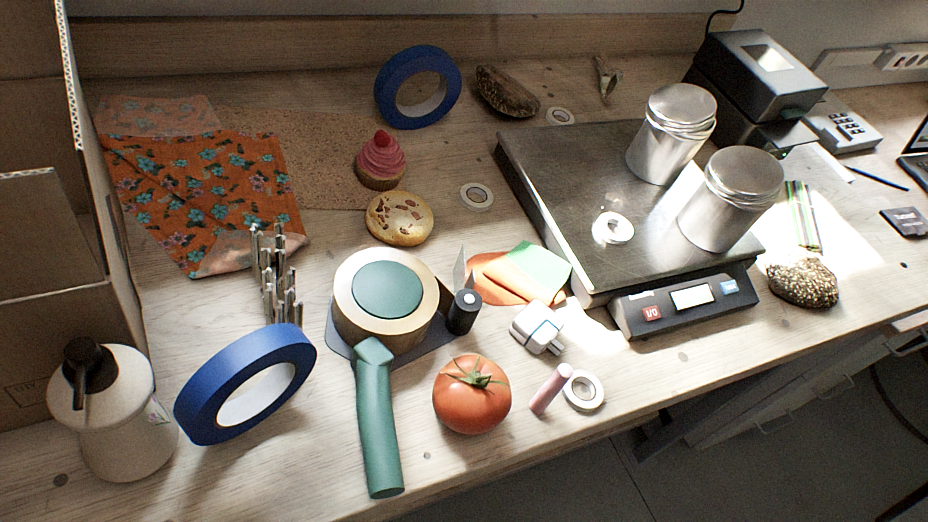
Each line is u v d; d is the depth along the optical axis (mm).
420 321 595
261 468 524
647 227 763
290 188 726
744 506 1607
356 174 768
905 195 1346
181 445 520
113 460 456
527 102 885
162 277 616
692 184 842
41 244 346
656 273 716
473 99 932
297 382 545
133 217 652
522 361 656
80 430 400
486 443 587
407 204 729
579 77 1045
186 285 617
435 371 623
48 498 473
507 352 658
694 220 748
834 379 1474
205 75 821
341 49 876
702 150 995
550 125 938
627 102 1032
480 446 584
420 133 852
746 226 722
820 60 1430
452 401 541
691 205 753
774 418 1731
